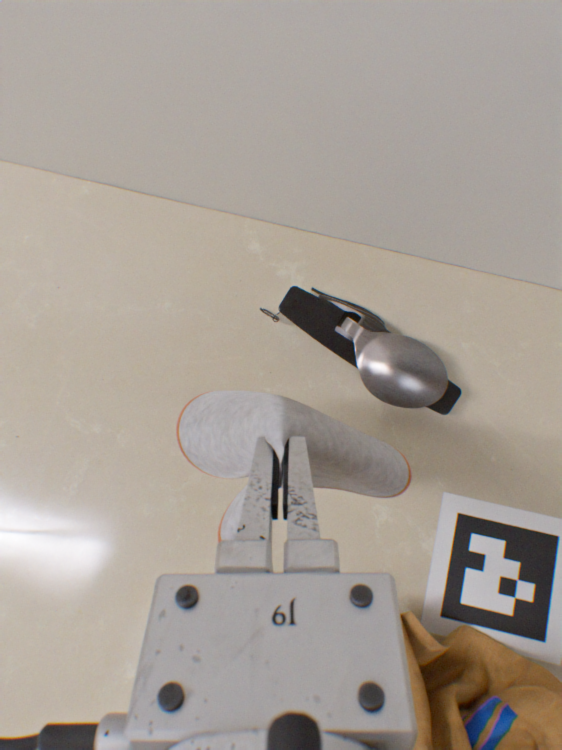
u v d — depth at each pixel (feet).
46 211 1.549
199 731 0.403
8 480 1.405
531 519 1.354
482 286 1.474
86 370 1.456
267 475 0.648
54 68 1.123
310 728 0.228
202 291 1.491
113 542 1.369
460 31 0.803
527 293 1.467
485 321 1.455
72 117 1.278
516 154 1.017
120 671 1.311
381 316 1.465
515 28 0.776
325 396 1.427
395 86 0.935
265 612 0.470
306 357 1.448
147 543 1.366
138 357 1.460
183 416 0.995
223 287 1.492
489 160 1.051
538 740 1.109
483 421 1.404
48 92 1.208
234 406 0.861
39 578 1.357
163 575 0.500
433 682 1.276
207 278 1.498
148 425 1.424
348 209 1.352
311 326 1.397
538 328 1.448
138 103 1.162
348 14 0.823
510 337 1.445
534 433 1.395
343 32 0.857
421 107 0.965
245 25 0.893
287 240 1.514
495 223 1.248
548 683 1.134
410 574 1.337
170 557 1.358
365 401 1.422
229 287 1.491
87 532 1.375
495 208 1.193
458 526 1.355
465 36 0.808
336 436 0.802
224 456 0.873
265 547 0.552
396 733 0.400
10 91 1.242
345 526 1.362
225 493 1.385
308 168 1.229
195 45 0.963
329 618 0.465
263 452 0.681
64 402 1.441
